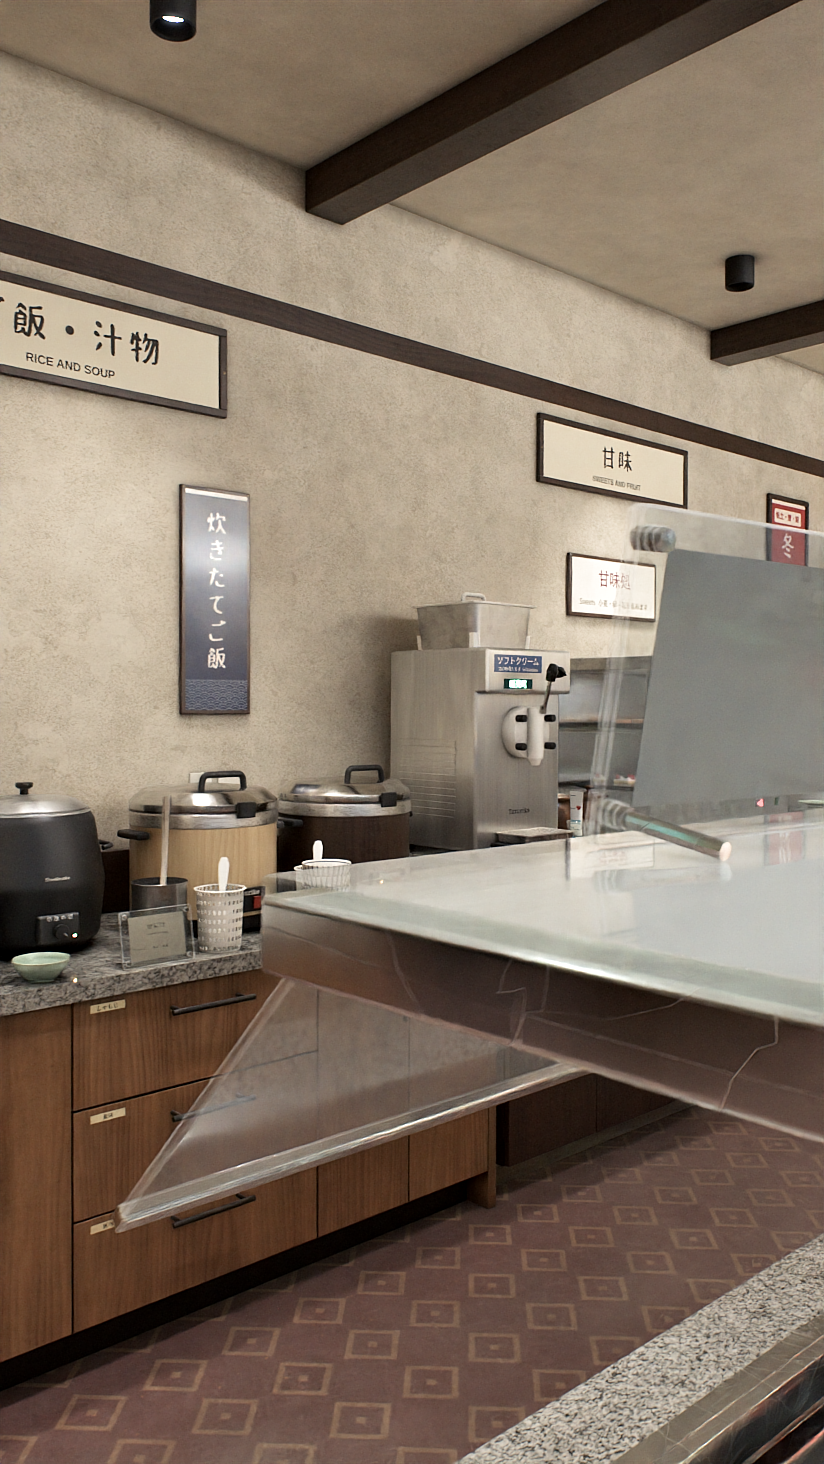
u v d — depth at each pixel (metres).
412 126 3.005
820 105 2.976
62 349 2.844
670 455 4.580
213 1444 2.067
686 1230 2.916
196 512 3.104
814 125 3.078
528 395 4.018
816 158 3.264
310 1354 2.354
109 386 2.921
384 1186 2.782
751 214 3.637
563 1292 2.606
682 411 4.646
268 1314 2.508
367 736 3.544
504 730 3.270
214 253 3.147
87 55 2.757
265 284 3.262
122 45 2.714
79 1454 2.039
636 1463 0.734
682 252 3.944
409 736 3.411
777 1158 3.381
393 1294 2.595
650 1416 0.786
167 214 3.047
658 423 4.537
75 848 2.446
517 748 3.238
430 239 3.692
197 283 3.111
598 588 4.273
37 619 2.821
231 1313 2.512
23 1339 2.171
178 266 3.071
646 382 4.480
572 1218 2.982
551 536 4.113
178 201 3.068
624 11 2.497
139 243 2.992
